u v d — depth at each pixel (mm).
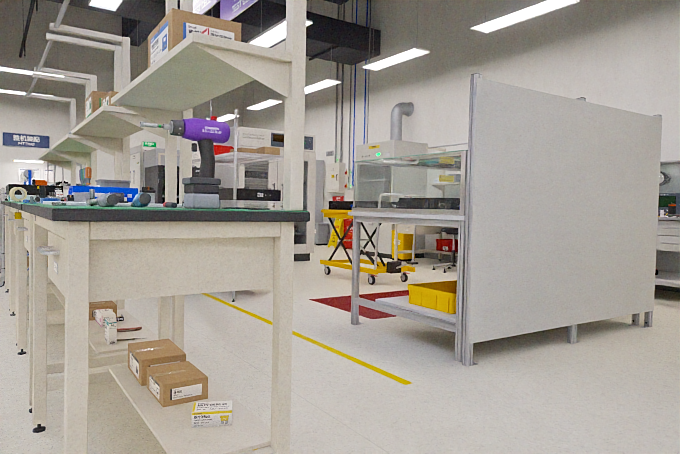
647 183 3611
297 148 1334
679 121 5419
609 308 3412
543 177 2964
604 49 6066
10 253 3643
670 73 5490
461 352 2765
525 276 2913
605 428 1971
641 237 3599
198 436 1392
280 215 1282
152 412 1545
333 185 10549
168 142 2238
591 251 3268
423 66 8566
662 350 3112
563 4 5525
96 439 1789
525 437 1872
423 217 2952
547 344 3177
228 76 1485
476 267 2685
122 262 1149
